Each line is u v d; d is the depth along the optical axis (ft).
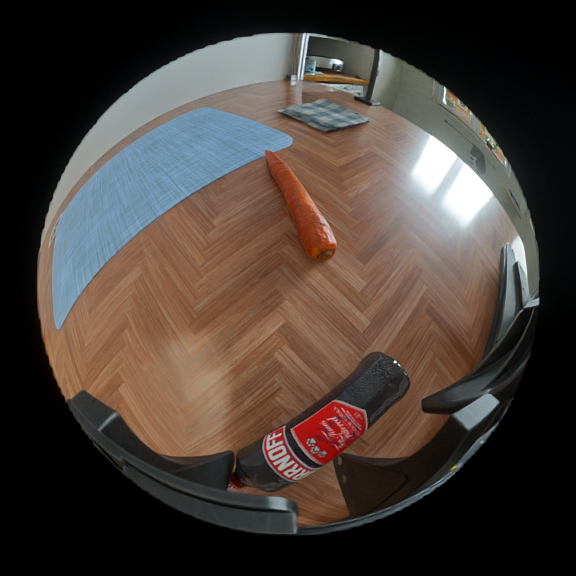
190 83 1.017
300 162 0.771
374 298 0.552
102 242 0.571
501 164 1.960
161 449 0.344
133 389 0.404
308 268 0.575
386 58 1.583
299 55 1.201
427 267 0.608
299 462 0.276
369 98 1.299
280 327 0.507
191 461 0.191
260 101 1.125
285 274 0.564
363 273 0.580
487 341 0.498
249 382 0.450
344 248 0.610
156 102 0.960
